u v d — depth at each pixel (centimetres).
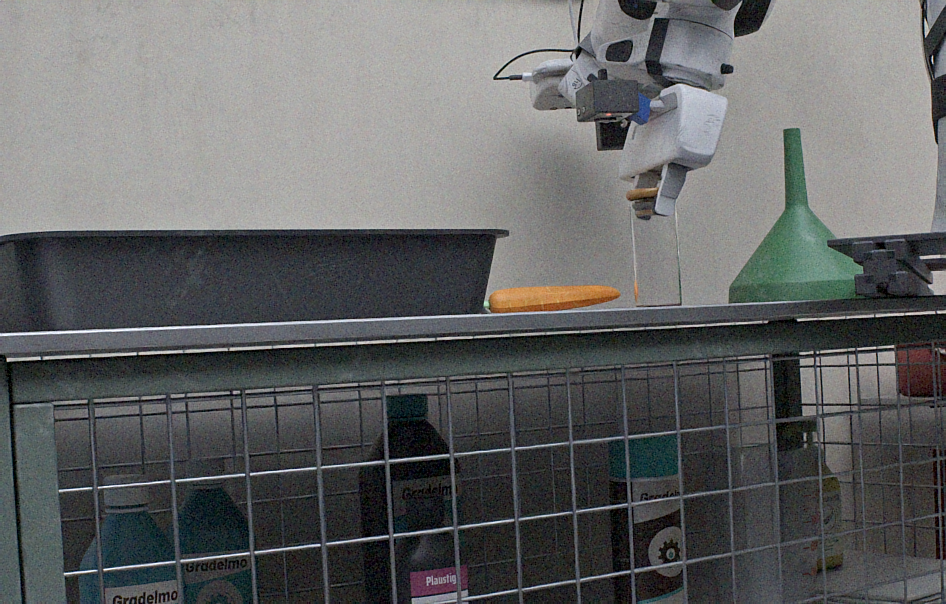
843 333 117.9
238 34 159.9
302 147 163.4
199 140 156.8
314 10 165.1
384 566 133.3
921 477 215.8
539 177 180.6
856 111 212.1
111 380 85.1
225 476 89.9
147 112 153.7
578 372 104.8
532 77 168.9
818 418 117.2
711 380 193.9
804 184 152.4
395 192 169.6
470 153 175.4
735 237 197.6
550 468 179.2
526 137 179.9
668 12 141.9
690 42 140.6
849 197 210.2
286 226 161.9
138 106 153.2
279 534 159.4
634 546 127.0
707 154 134.5
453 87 174.6
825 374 205.6
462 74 175.4
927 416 217.1
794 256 147.6
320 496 93.1
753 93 201.0
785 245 149.0
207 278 102.8
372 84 168.7
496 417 175.4
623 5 150.1
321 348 92.7
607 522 183.4
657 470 126.9
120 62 152.3
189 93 156.4
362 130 167.7
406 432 135.5
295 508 160.6
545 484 178.7
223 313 103.9
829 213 207.7
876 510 210.0
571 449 103.9
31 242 96.2
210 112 157.6
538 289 150.9
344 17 167.1
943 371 194.4
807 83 206.9
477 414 165.8
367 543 135.0
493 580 173.9
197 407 155.1
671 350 108.0
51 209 147.5
